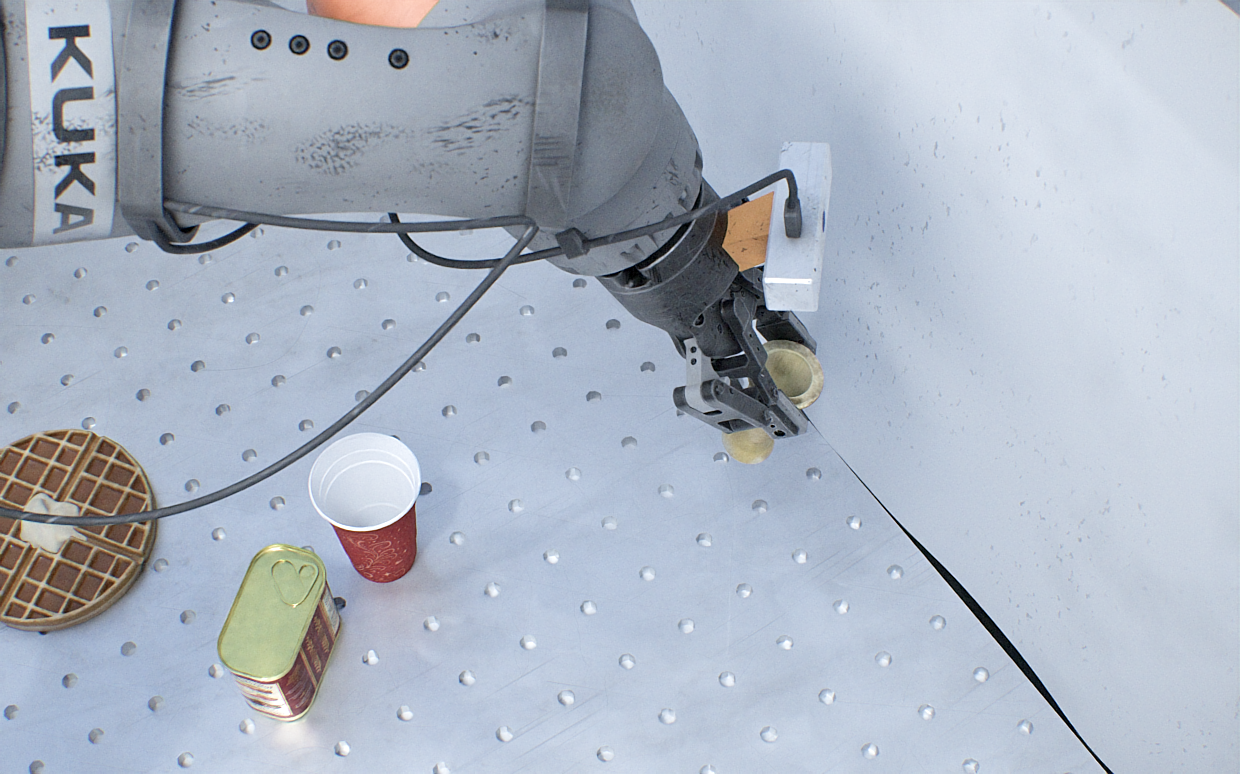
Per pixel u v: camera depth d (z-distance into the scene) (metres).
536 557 1.139
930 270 0.951
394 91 0.576
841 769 1.043
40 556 1.115
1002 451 0.985
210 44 0.558
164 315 1.266
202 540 1.142
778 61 1.005
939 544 1.124
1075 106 0.756
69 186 0.557
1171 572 0.867
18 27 0.528
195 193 0.585
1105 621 0.961
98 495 1.148
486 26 0.585
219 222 1.326
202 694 1.068
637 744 1.053
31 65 0.530
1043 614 1.037
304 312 1.279
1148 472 0.850
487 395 1.222
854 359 1.096
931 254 0.941
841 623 1.109
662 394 1.225
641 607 1.116
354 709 1.065
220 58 0.560
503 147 0.600
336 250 1.308
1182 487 0.824
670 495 1.185
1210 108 0.672
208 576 1.124
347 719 1.060
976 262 0.902
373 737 1.052
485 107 0.589
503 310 1.272
